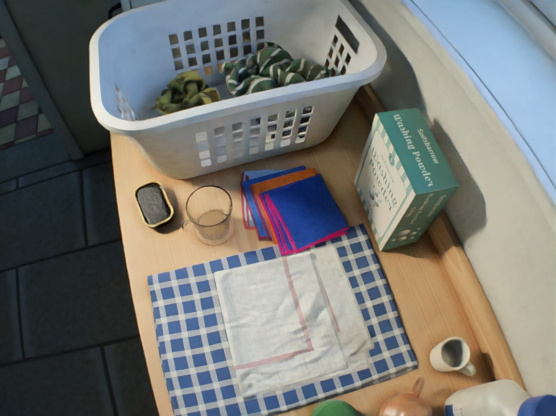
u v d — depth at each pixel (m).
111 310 1.606
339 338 0.706
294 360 0.683
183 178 0.856
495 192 0.598
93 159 1.974
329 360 0.684
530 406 0.428
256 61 0.881
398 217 0.681
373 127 0.704
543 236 0.509
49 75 1.483
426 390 0.663
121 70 0.821
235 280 0.751
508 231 0.587
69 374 1.459
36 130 2.071
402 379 0.674
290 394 0.657
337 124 0.948
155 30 0.820
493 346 0.653
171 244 0.789
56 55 1.416
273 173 0.867
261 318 0.718
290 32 0.935
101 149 1.993
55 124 1.706
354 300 0.741
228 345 0.697
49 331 1.542
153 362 0.677
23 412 1.357
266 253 0.784
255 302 0.732
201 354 0.687
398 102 0.825
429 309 0.738
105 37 0.749
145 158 0.815
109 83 0.725
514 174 0.543
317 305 0.732
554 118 0.526
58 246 1.734
